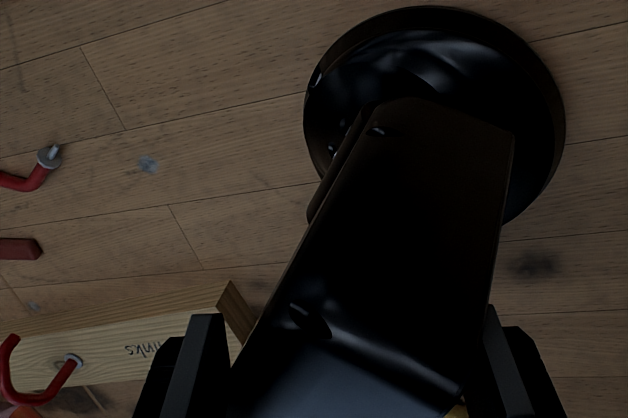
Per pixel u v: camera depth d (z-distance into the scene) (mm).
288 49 251
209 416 136
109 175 320
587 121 234
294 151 279
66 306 396
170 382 131
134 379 385
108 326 360
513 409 119
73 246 360
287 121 271
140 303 362
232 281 339
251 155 287
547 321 294
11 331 409
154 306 352
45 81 296
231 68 264
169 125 290
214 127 284
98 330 366
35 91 301
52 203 344
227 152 290
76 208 341
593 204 253
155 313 345
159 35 264
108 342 370
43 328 392
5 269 392
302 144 276
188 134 290
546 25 219
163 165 305
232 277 337
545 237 268
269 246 317
